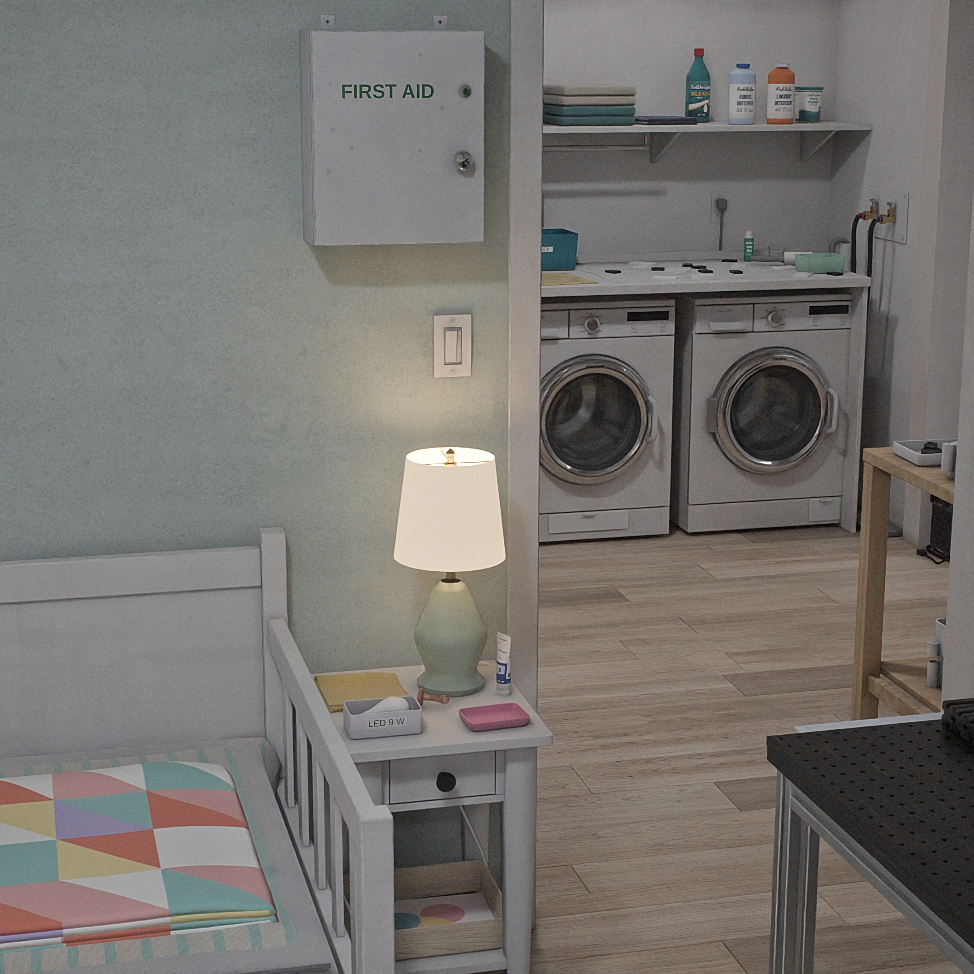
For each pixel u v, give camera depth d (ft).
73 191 10.566
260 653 11.323
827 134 22.673
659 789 14.610
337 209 10.529
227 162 10.739
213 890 8.919
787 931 7.751
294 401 11.153
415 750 10.290
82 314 10.733
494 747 10.403
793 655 17.775
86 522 11.012
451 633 10.963
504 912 10.855
